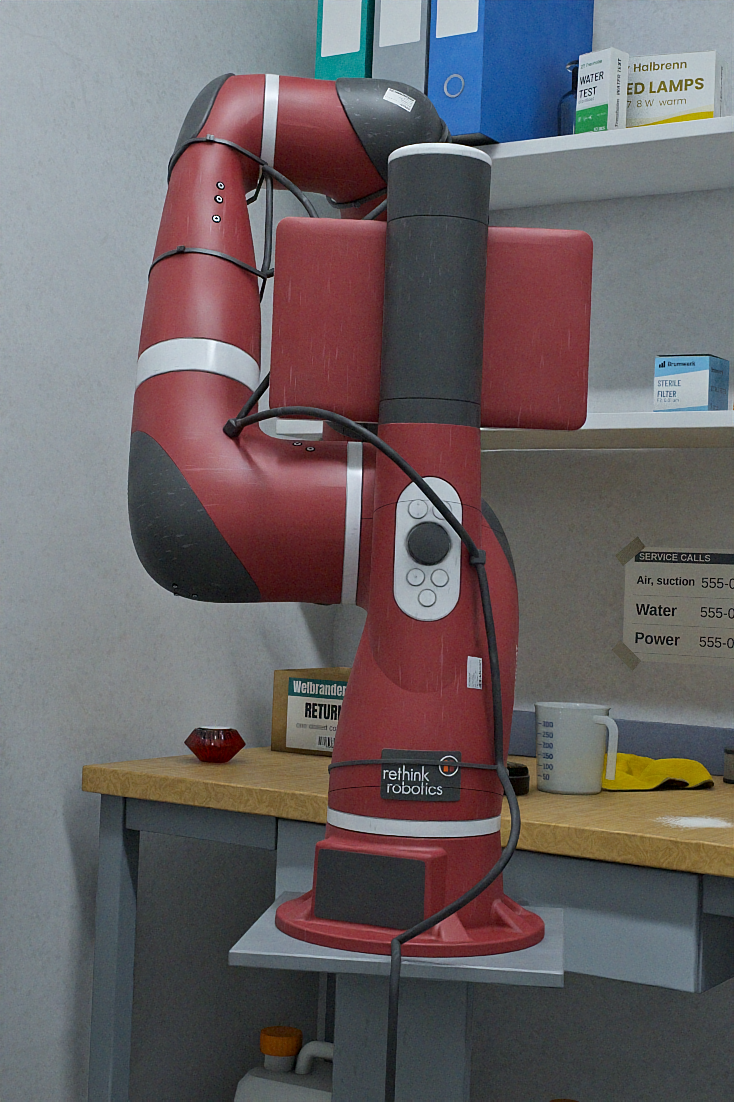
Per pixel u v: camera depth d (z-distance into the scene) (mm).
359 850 1257
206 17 2164
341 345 1339
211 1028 2220
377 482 1312
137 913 2087
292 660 2360
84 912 2004
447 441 1287
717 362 2051
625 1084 2174
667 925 1571
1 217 1863
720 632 2129
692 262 2172
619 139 1948
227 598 1373
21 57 1884
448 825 1255
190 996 2181
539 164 2052
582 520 2240
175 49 2113
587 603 2231
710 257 2159
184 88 2129
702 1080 2119
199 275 1435
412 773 1251
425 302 1289
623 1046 2178
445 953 1214
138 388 1420
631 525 2202
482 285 1312
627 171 2069
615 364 2223
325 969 1203
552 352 1345
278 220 2308
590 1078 2201
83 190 1975
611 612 2212
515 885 1657
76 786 1987
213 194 1471
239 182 1502
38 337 1917
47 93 1921
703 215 2166
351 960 1201
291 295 1340
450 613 1275
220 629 2218
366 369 1339
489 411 1343
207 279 1434
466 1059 1276
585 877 1617
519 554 2288
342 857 1262
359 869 1255
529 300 1345
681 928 1563
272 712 2184
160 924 2125
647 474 2193
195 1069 2193
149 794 1879
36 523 1921
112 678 2038
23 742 1911
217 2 2183
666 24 2205
